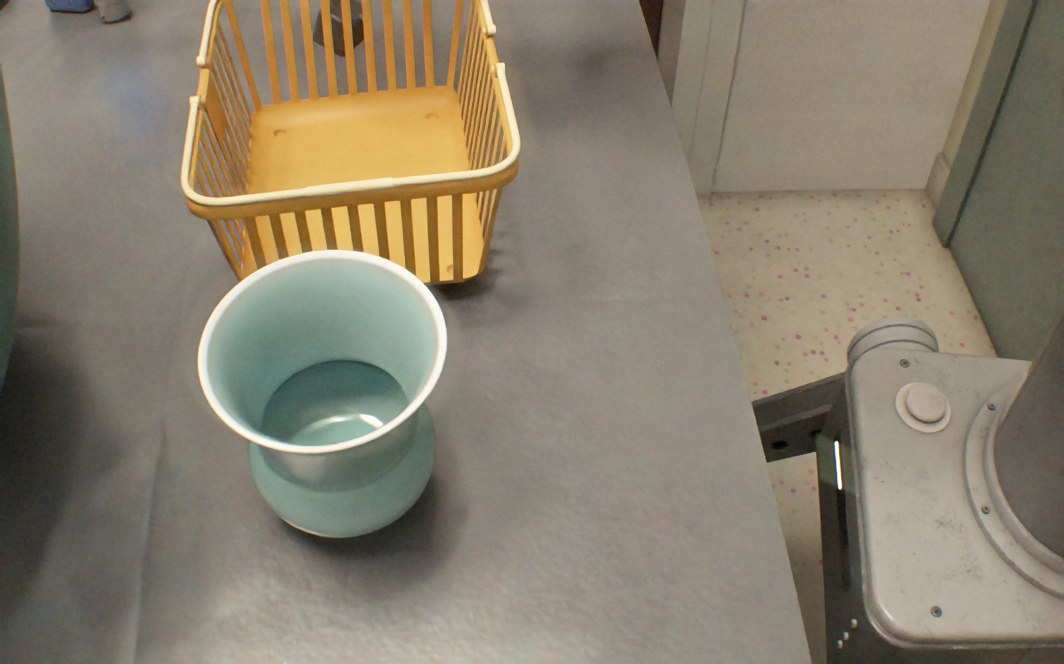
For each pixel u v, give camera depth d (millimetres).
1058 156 1198
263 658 349
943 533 686
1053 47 1178
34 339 440
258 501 393
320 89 566
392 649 355
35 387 422
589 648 359
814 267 1509
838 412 799
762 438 929
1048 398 622
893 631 643
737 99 1475
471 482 404
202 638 352
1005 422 698
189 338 445
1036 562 661
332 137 533
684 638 363
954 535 685
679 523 395
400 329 368
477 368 441
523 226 498
